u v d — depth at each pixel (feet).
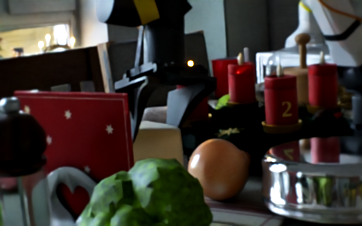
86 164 2.049
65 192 2.131
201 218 1.262
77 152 2.062
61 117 2.073
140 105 2.549
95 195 1.357
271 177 2.174
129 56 5.108
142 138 2.701
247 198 2.491
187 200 1.256
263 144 2.736
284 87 2.708
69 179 2.077
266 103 2.777
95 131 1.999
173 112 2.764
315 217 2.031
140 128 2.703
